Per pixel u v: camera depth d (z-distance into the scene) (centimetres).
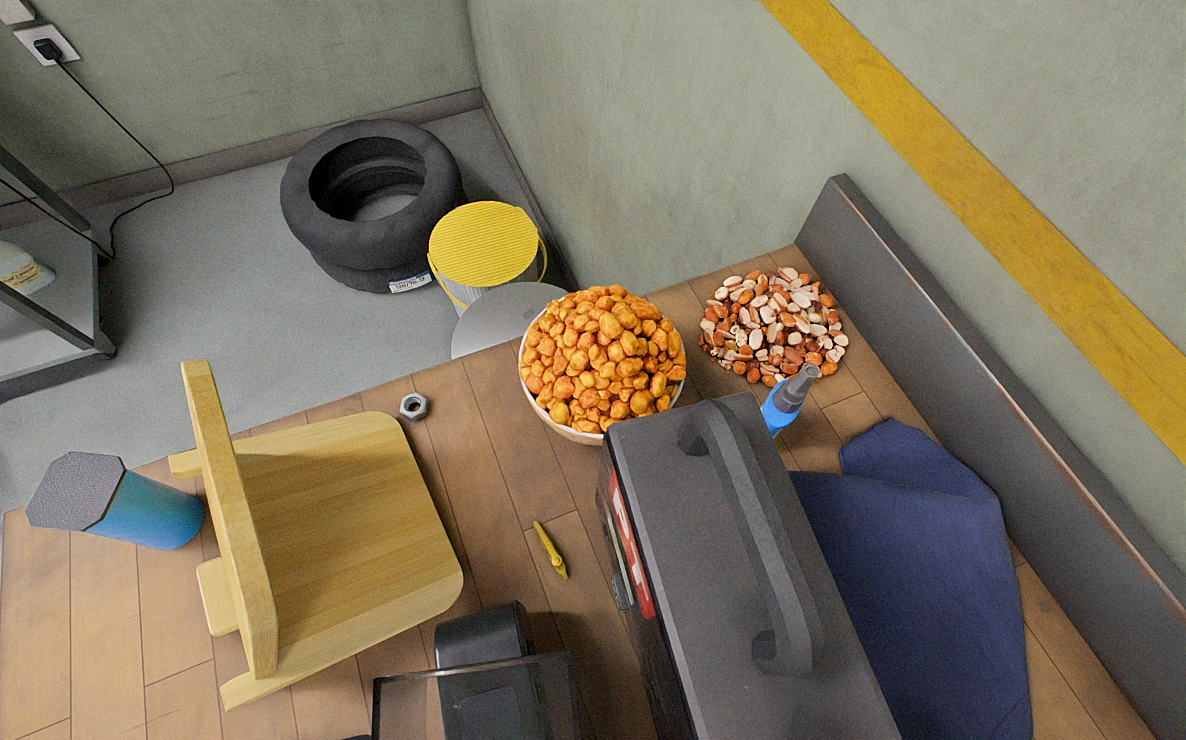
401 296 155.1
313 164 144.6
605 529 35.9
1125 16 25.7
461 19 163.5
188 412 138.4
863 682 22.1
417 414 41.9
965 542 36.8
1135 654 33.5
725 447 21.3
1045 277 33.1
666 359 37.8
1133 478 32.4
